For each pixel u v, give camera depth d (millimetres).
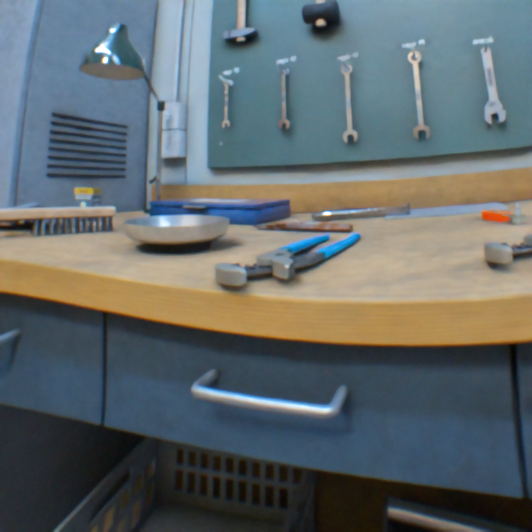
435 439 257
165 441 743
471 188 900
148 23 1249
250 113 1084
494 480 240
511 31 961
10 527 620
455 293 270
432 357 276
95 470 776
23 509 643
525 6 967
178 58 1214
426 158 968
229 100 1111
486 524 478
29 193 755
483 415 254
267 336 285
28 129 778
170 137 1115
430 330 258
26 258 377
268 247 511
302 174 1036
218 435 296
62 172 852
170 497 714
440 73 981
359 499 703
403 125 972
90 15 1002
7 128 758
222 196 1051
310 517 646
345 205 964
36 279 354
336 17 1039
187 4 1279
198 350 322
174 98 1176
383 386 278
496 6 987
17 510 634
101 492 597
